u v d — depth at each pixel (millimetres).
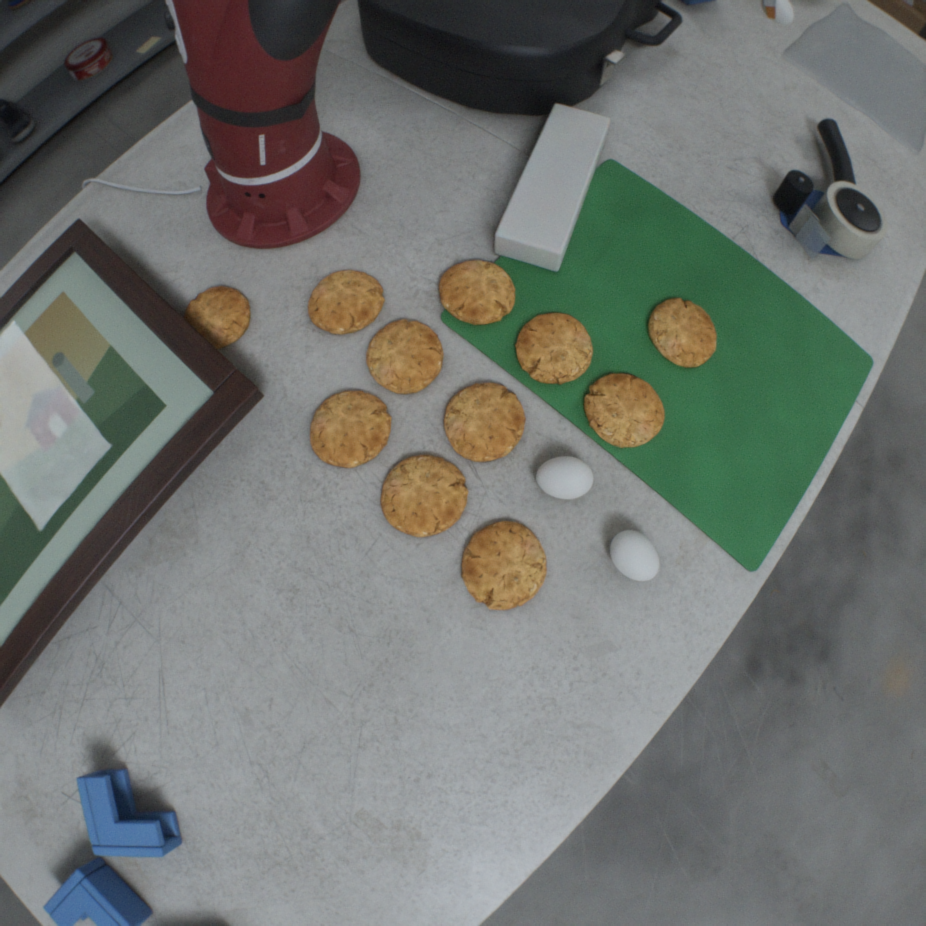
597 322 666
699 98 783
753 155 751
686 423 634
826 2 909
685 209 714
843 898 1114
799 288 688
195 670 569
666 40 826
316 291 667
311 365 657
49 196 1711
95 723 550
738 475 618
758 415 636
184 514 613
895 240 717
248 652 575
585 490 586
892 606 1326
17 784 525
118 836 472
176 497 618
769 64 820
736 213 718
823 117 786
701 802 1214
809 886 1133
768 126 771
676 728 1265
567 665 571
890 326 676
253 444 633
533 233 652
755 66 816
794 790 1210
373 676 569
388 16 675
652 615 583
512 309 671
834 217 662
